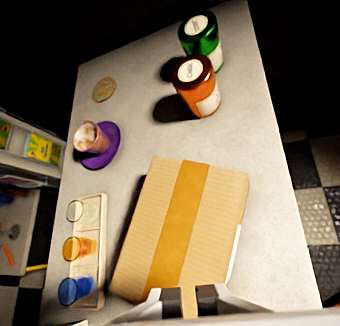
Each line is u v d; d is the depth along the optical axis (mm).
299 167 1171
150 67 570
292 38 654
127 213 453
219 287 90
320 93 928
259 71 435
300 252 313
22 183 925
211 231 286
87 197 492
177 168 337
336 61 753
